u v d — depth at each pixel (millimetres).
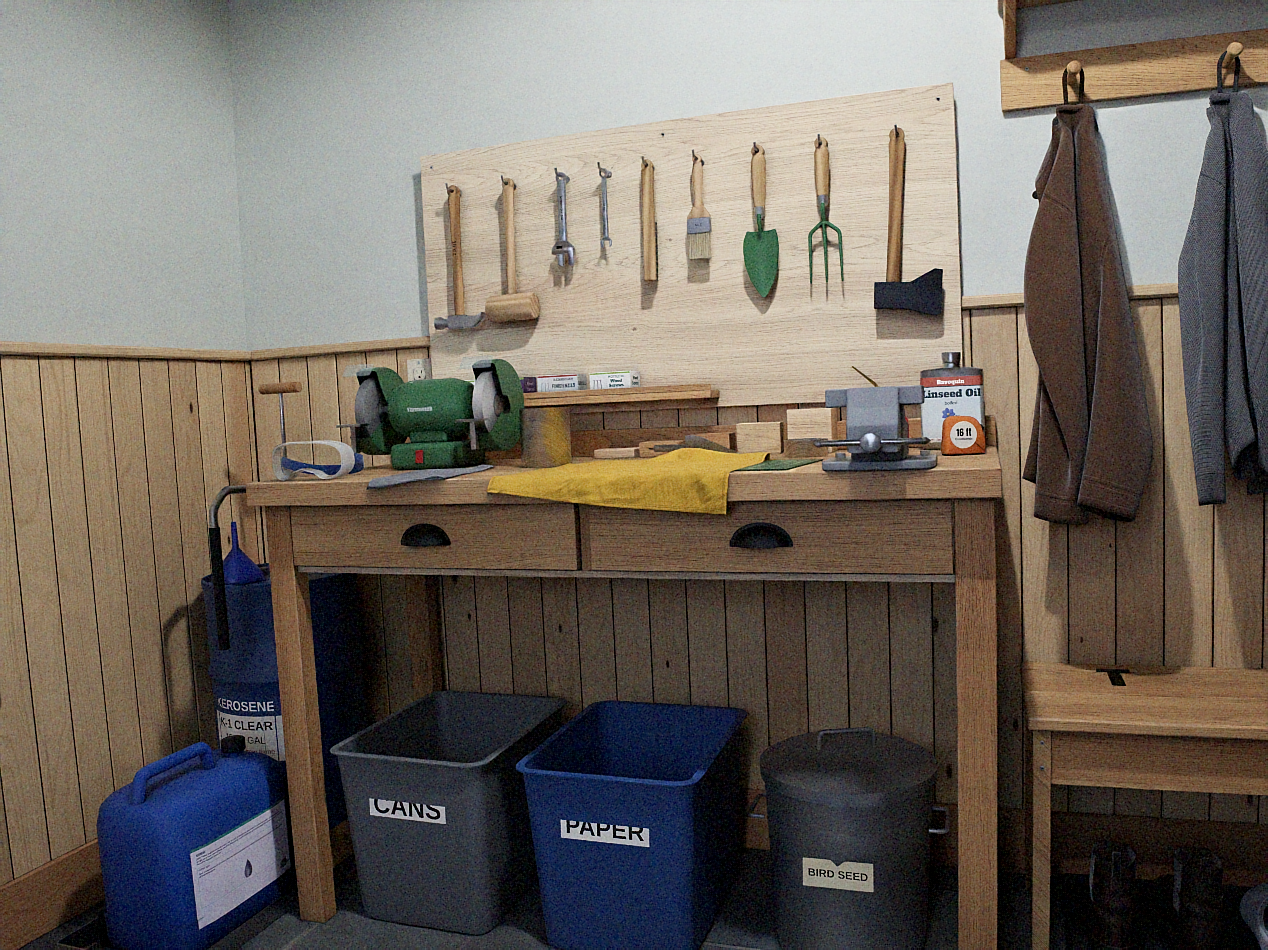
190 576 2384
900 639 2100
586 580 2327
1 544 1907
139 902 1841
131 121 2239
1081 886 1900
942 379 1909
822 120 2025
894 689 2113
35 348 1967
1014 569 2012
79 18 2098
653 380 2193
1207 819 1928
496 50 2299
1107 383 1728
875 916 1692
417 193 2399
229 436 2521
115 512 2175
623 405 2221
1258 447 1663
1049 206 1802
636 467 1773
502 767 1954
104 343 2166
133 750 2202
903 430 1509
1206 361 1682
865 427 1458
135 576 2224
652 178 2118
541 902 2044
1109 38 1877
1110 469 1708
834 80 2055
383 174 2425
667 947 1779
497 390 2059
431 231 2342
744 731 2231
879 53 2021
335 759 2295
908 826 1694
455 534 1800
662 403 2191
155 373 2291
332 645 2290
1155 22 1847
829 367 2065
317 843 1972
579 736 2098
